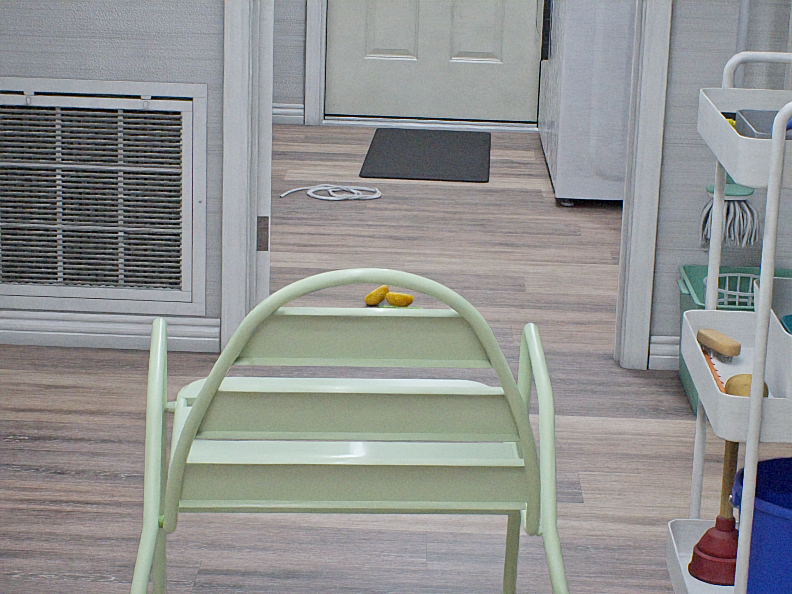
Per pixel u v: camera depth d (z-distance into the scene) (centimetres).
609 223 629.9
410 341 244.1
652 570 347.5
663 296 466.5
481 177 692.2
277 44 788.7
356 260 569.0
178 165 461.2
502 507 265.2
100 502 371.4
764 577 290.9
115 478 384.4
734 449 317.7
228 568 342.1
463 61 798.2
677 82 453.0
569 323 508.7
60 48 455.0
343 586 336.0
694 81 452.9
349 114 805.1
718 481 394.2
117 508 368.6
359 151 740.7
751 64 451.5
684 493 386.7
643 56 451.4
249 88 456.2
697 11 448.7
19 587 331.1
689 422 431.0
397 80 800.8
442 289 236.3
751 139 265.1
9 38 454.8
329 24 795.6
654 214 459.5
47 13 453.0
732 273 459.7
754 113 287.6
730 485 319.4
